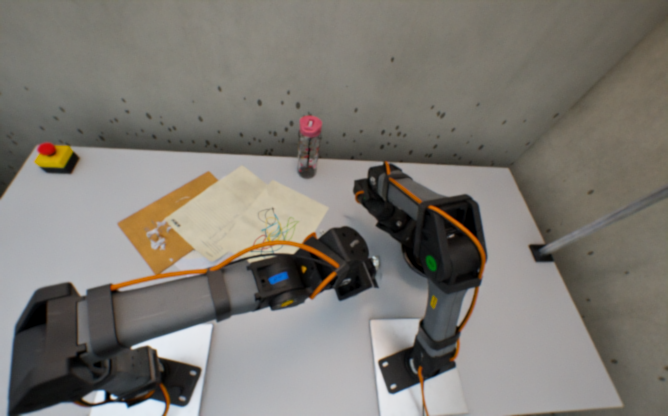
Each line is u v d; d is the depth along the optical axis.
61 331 0.251
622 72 0.834
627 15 0.736
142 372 0.463
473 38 0.777
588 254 0.907
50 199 0.805
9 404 0.259
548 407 0.688
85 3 0.684
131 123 1.005
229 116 0.988
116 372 0.369
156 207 0.830
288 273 0.374
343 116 1.000
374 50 0.799
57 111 0.953
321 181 0.962
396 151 1.163
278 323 0.710
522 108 0.988
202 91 0.900
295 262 0.419
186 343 0.647
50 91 0.888
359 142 1.113
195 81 0.869
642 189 0.772
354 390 0.656
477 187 1.038
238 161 0.962
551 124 1.055
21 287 0.680
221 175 0.923
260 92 0.908
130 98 0.916
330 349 0.694
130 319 0.279
